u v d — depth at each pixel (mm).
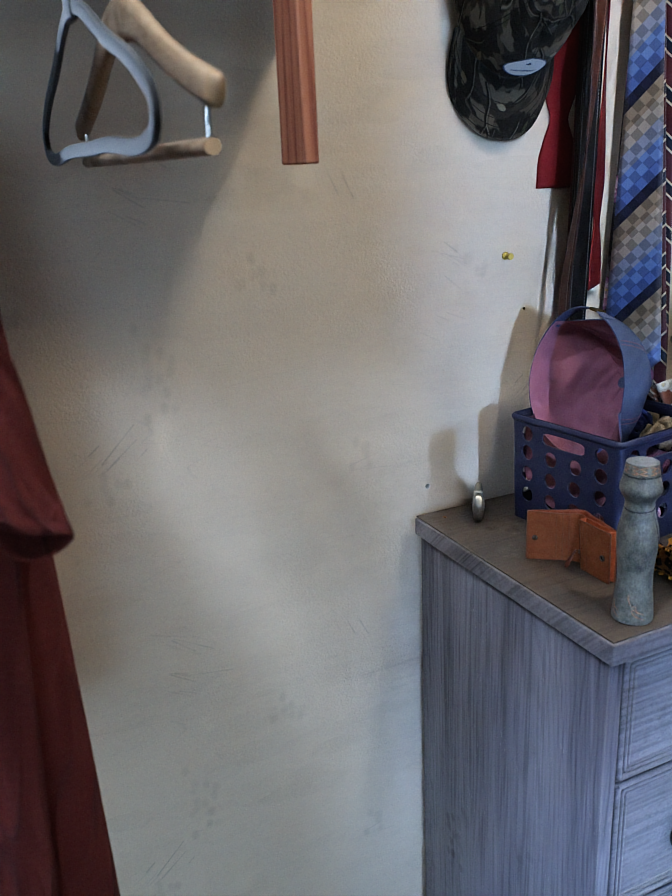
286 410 1122
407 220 1125
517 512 1213
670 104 1191
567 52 1146
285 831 1309
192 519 1105
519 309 1241
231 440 1100
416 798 1411
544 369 1199
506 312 1232
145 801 1187
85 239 959
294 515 1169
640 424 1186
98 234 963
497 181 1168
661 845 1042
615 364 1184
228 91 983
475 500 1186
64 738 587
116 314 995
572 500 1119
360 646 1277
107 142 583
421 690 1353
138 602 1103
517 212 1195
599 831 979
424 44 1071
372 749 1341
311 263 1083
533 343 1268
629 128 1204
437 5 1065
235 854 1279
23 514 462
